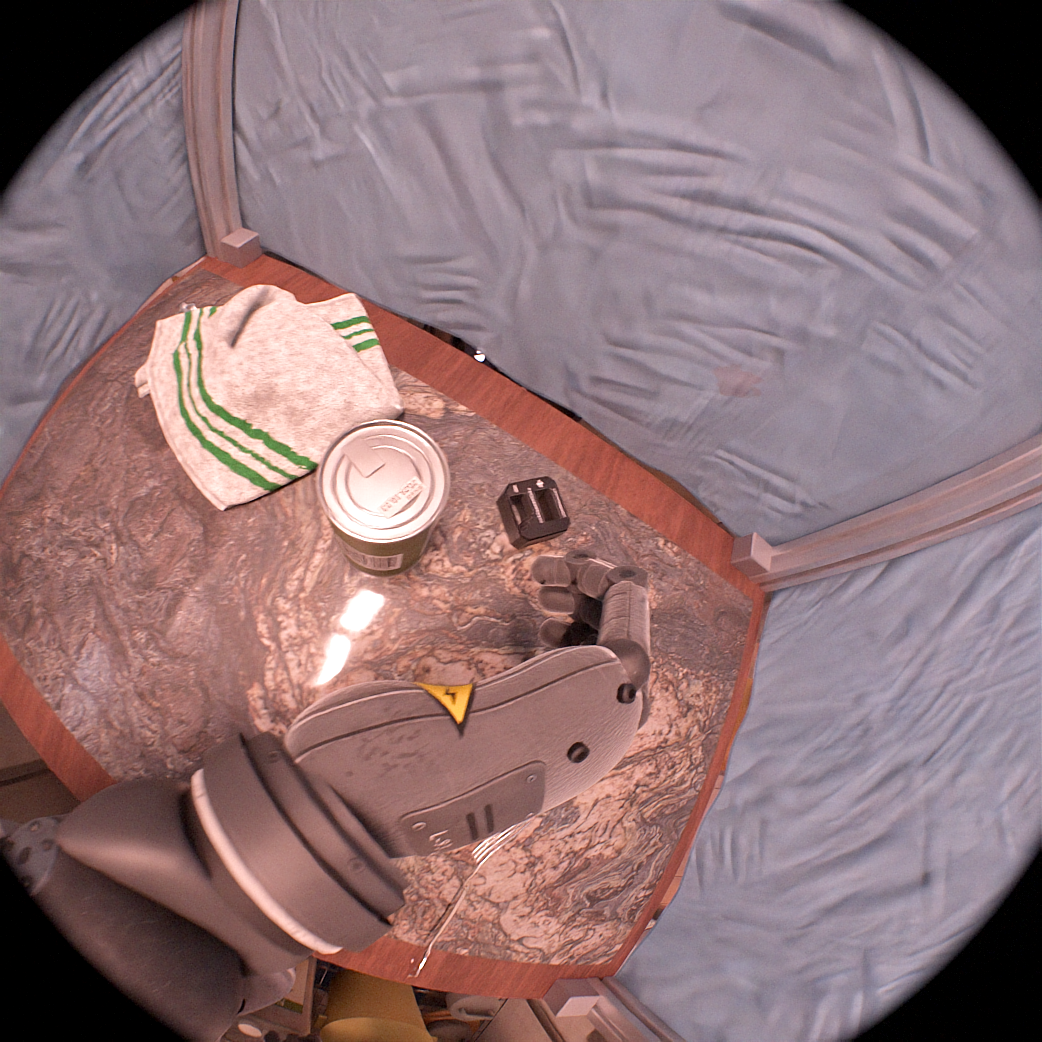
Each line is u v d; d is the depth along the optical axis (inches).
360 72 5.22
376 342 12.94
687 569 15.48
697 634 14.68
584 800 11.06
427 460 8.45
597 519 14.62
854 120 2.71
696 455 14.87
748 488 14.63
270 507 10.66
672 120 5.05
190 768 7.21
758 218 6.40
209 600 9.13
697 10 2.08
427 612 11.47
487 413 14.44
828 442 10.67
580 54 4.29
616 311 10.89
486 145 7.48
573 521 14.22
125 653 7.39
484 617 12.03
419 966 6.42
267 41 3.44
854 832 6.37
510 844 9.80
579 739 3.56
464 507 12.94
